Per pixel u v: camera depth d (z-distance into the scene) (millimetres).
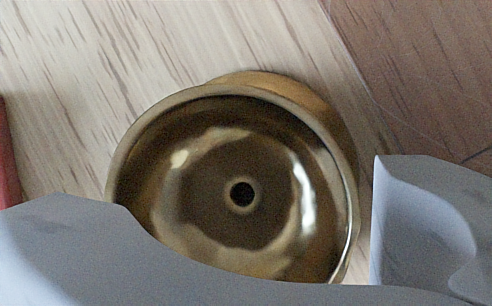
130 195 313
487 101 315
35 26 344
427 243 238
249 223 322
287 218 320
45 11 343
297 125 305
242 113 311
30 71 347
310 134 304
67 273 201
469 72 314
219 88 298
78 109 347
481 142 317
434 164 261
